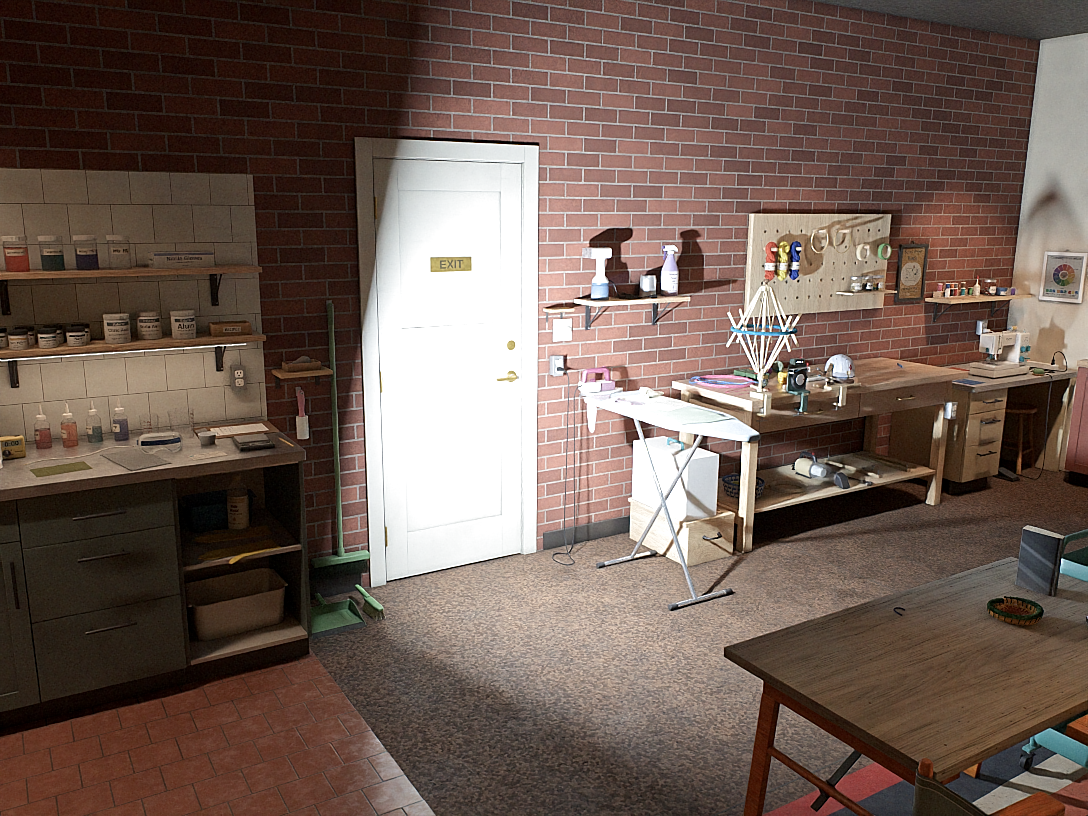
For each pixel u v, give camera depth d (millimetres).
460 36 4176
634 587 4480
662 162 4896
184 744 3142
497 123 4353
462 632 3991
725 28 4945
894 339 6169
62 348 3374
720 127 5055
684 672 3658
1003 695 2071
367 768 3014
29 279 3470
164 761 3045
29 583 3118
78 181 3493
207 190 3739
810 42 5279
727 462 5572
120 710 3352
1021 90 6372
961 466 5886
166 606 3374
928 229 6136
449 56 4166
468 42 4201
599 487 5092
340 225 4052
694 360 5279
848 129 5571
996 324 6740
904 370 5617
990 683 2123
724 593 4382
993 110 6255
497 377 4620
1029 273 6623
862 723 1954
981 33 6040
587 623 4086
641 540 4721
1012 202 6561
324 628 4011
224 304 3859
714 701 3443
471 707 3390
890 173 5839
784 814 2799
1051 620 2454
